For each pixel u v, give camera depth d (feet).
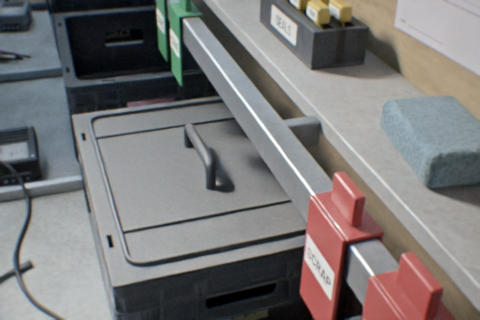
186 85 3.648
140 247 2.240
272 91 3.155
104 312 2.730
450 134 1.440
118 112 3.089
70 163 3.767
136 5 4.988
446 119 1.504
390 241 2.217
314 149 2.752
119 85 3.493
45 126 4.152
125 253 2.180
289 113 2.976
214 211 2.440
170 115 3.117
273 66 2.011
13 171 3.402
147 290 2.125
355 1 2.185
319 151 2.702
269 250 2.247
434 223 1.307
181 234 2.311
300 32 2.002
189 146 2.843
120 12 4.522
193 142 2.664
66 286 2.861
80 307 2.751
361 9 2.154
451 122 1.492
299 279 2.448
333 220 1.292
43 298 2.790
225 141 2.910
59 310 2.731
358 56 2.006
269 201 2.508
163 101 4.389
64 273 2.935
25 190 3.381
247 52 3.444
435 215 1.332
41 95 4.550
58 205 3.397
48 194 3.478
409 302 1.091
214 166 2.529
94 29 4.527
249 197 2.528
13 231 3.192
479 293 1.147
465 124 1.485
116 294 2.101
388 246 2.237
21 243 3.112
